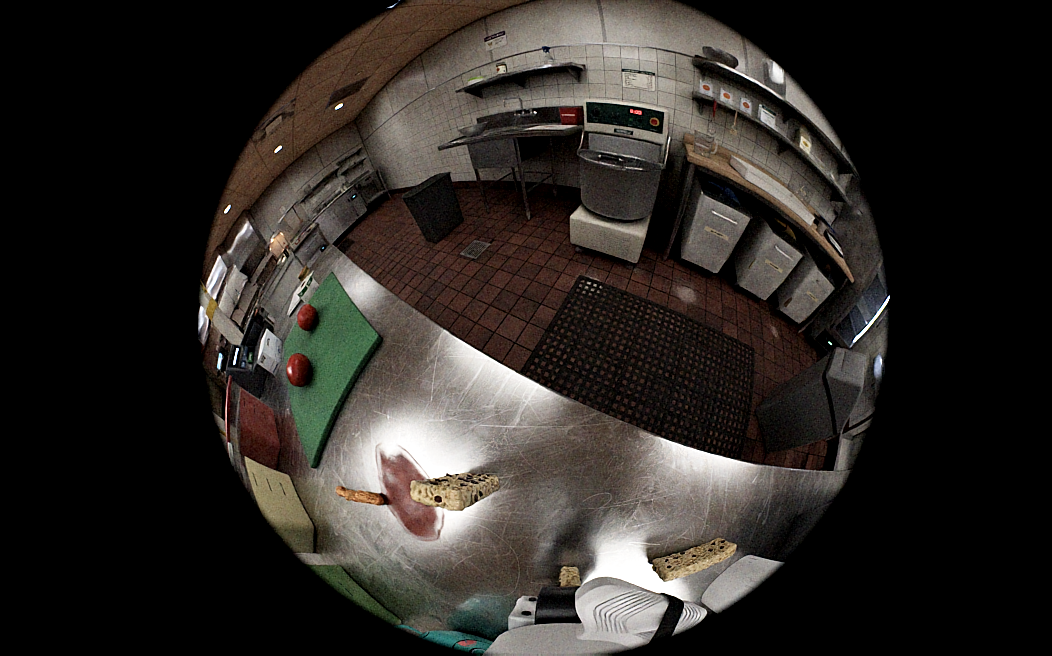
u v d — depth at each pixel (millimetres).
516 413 194
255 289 1253
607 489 143
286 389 208
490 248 1801
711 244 1134
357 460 156
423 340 251
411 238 2177
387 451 169
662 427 887
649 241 1678
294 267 508
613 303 1349
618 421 179
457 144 1480
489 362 227
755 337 1049
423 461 166
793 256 669
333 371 218
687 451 148
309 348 251
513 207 2205
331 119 994
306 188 1758
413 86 1287
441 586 63
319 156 1677
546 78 1092
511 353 1227
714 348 1072
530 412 193
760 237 863
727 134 772
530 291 1471
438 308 1480
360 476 143
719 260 1178
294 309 377
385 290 319
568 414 189
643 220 1296
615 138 1003
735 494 99
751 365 946
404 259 1936
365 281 350
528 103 1409
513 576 88
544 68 869
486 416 194
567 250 1677
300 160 1235
